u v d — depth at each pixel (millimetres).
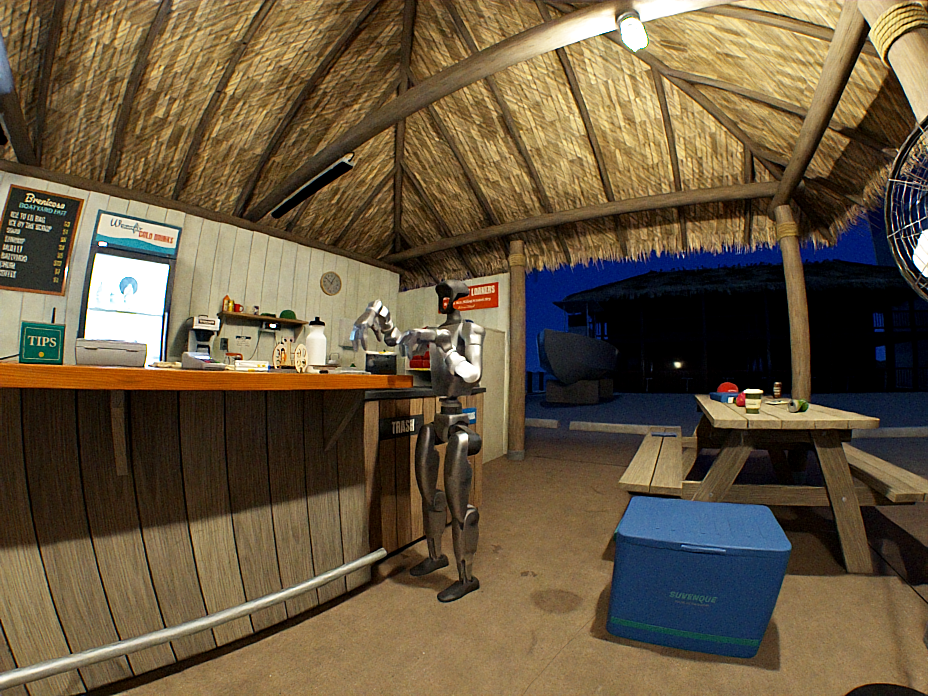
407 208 4377
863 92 980
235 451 878
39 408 433
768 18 1000
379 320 1372
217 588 758
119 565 540
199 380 624
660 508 1102
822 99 1019
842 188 1716
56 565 404
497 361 3693
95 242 1440
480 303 4053
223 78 1925
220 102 2139
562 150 3048
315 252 3771
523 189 3610
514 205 3819
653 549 876
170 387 568
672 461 1647
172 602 634
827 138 1493
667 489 1259
